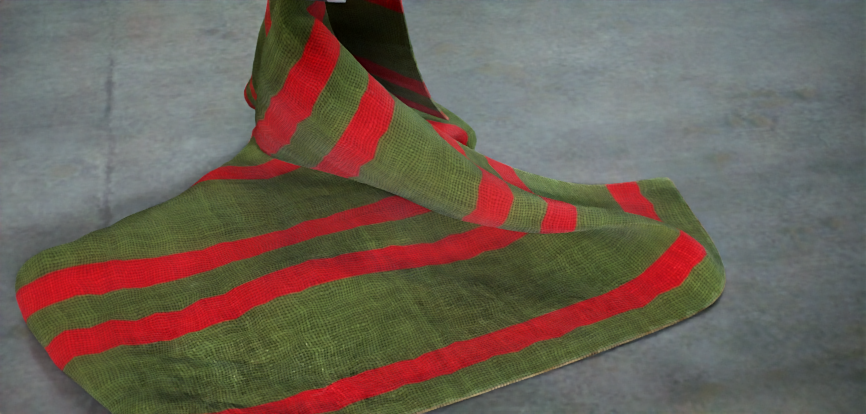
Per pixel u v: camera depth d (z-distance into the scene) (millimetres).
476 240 549
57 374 512
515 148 595
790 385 493
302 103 492
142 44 663
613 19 662
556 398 493
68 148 608
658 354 506
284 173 580
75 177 594
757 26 652
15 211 579
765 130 596
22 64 656
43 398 504
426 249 544
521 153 592
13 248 563
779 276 532
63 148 608
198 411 488
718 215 559
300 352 509
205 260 535
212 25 673
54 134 616
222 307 519
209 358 508
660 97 616
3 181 594
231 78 641
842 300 522
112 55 658
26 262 524
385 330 515
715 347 508
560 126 605
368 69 555
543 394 495
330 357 508
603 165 584
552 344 510
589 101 616
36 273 521
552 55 643
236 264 532
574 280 534
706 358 504
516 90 625
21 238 567
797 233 549
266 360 507
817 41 642
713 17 659
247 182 573
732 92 617
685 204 562
